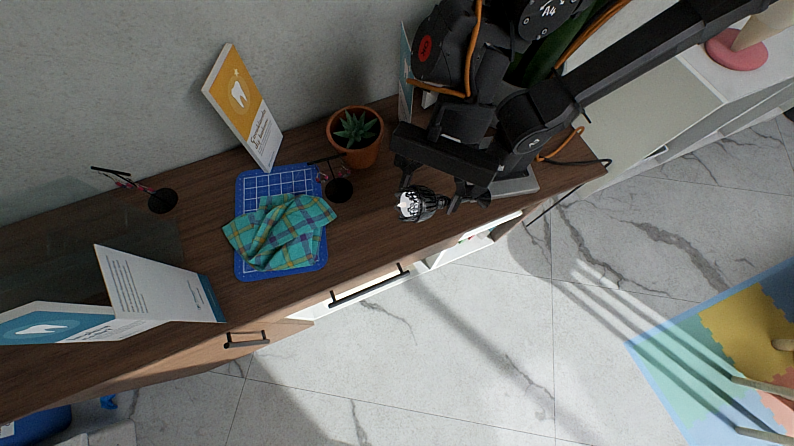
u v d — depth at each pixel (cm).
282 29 45.9
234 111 45.4
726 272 123.9
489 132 62.6
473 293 121.6
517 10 25.3
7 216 56.3
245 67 46.6
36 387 46.4
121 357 47.8
